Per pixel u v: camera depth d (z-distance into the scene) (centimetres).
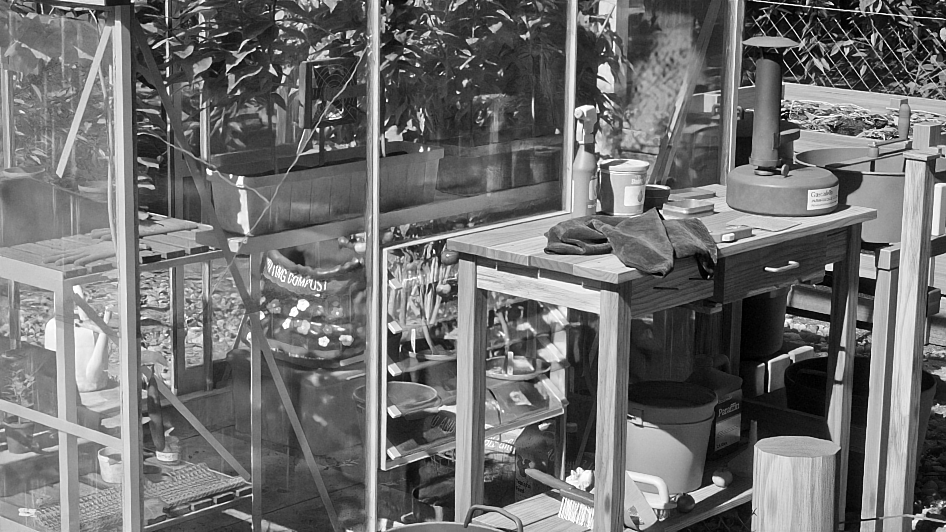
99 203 417.1
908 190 454.6
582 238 404.8
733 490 448.4
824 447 197.3
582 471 442.7
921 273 457.2
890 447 467.7
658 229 403.0
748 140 514.1
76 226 413.8
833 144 671.0
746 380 523.4
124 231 359.8
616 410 397.1
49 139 700.6
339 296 523.7
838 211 453.7
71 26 380.2
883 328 466.3
